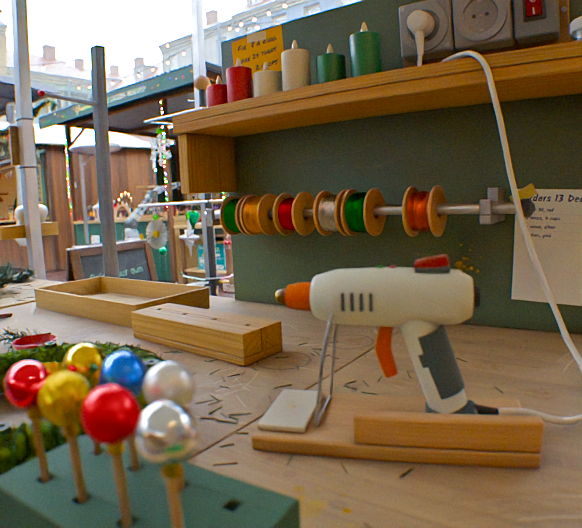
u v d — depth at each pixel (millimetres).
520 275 718
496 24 637
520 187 702
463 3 659
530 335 693
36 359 562
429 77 618
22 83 1679
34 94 3895
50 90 3695
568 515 294
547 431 408
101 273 2240
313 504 334
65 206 8207
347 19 829
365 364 623
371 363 626
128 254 2377
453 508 316
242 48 974
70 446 260
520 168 698
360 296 410
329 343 724
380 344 428
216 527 240
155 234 1751
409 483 351
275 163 964
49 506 257
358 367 614
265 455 408
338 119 843
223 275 6830
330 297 420
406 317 406
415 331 409
